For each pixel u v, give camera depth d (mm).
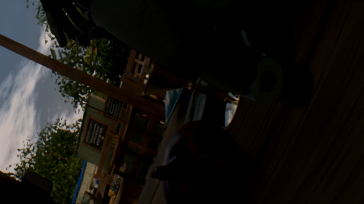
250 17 90
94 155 4919
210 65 89
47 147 28525
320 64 170
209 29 91
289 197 157
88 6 94
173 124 642
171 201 307
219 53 89
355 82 130
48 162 27380
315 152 147
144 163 4653
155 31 85
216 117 373
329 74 156
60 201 20283
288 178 166
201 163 225
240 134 271
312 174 143
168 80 329
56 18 392
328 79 156
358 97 124
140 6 83
